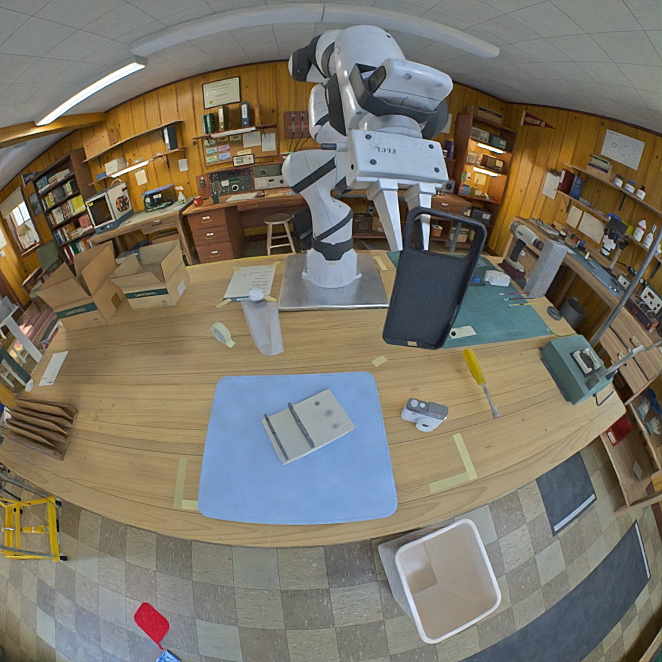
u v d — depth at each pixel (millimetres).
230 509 323
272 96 1760
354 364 550
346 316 660
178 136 1851
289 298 689
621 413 383
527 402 461
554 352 513
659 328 694
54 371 472
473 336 612
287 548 871
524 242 772
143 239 2667
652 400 717
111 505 276
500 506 943
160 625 416
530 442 391
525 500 931
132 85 990
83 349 550
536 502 903
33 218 1672
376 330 625
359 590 719
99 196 1658
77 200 1713
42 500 570
